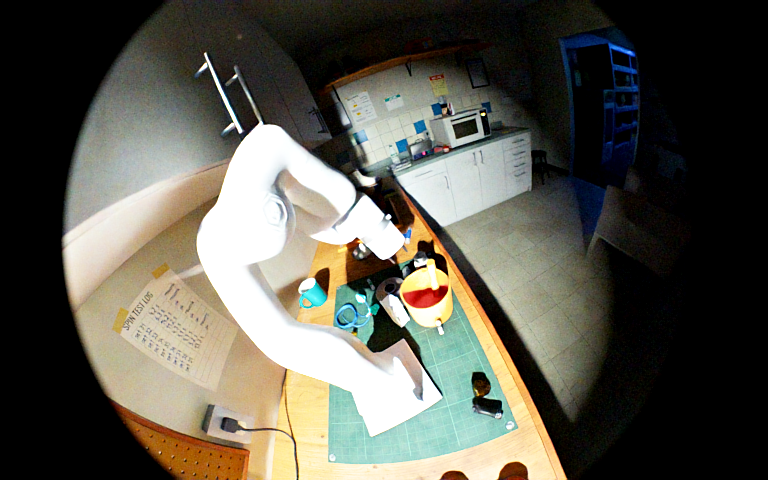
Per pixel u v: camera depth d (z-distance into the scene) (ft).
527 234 5.100
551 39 3.101
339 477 0.600
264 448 0.747
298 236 3.070
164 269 0.787
